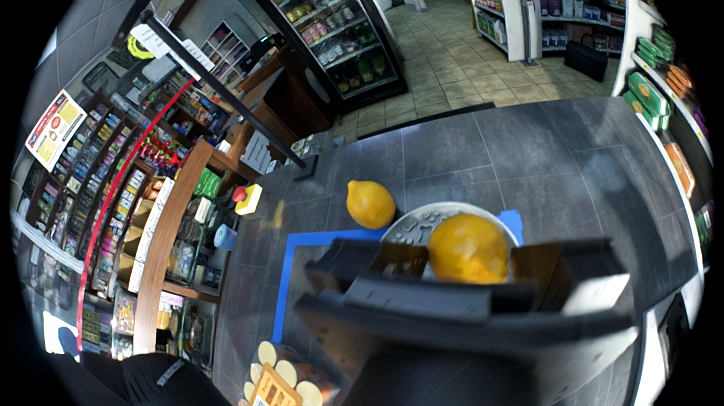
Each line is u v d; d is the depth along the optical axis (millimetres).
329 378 225
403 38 2748
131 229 573
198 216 843
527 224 208
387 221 274
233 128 1268
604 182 157
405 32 2887
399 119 1732
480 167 275
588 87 892
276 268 371
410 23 3102
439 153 322
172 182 702
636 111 270
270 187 519
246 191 469
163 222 611
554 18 845
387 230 281
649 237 82
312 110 1976
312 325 59
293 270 349
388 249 85
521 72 1329
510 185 241
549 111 247
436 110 1580
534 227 201
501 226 211
